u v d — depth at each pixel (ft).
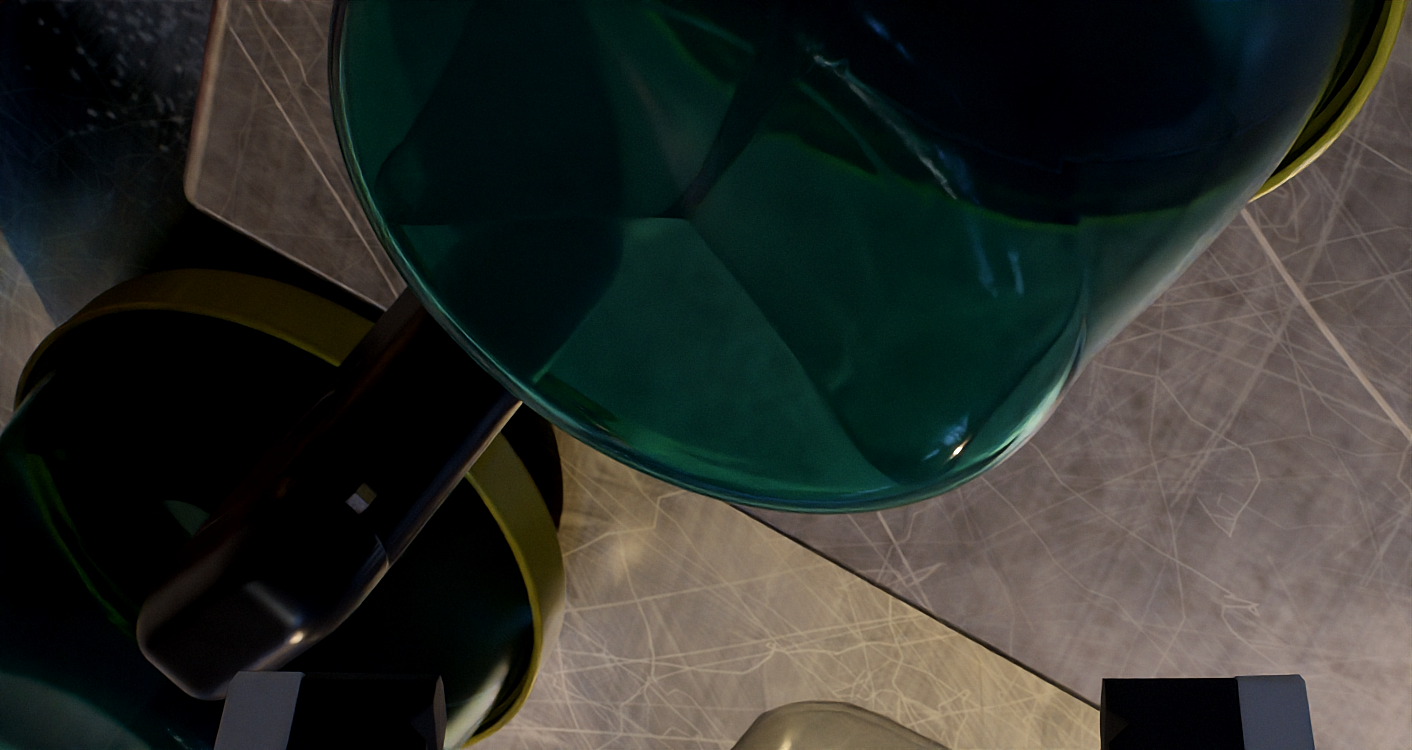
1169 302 1.721
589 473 2.423
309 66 1.852
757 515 1.934
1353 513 1.760
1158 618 1.860
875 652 2.423
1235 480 1.777
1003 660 2.378
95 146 2.412
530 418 2.412
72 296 2.520
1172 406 1.763
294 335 2.340
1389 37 1.482
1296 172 1.546
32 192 2.467
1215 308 1.712
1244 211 1.668
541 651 2.443
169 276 2.396
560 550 2.436
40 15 2.353
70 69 2.374
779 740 2.522
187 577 1.679
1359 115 1.608
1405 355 1.684
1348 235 1.653
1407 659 1.808
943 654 2.397
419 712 0.934
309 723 0.929
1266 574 1.810
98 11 2.329
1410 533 1.754
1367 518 1.758
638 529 2.440
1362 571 1.782
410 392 1.711
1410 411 1.705
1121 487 1.811
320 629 1.663
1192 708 0.941
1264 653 1.846
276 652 1.673
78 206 2.457
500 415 1.745
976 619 1.916
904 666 2.420
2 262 2.526
